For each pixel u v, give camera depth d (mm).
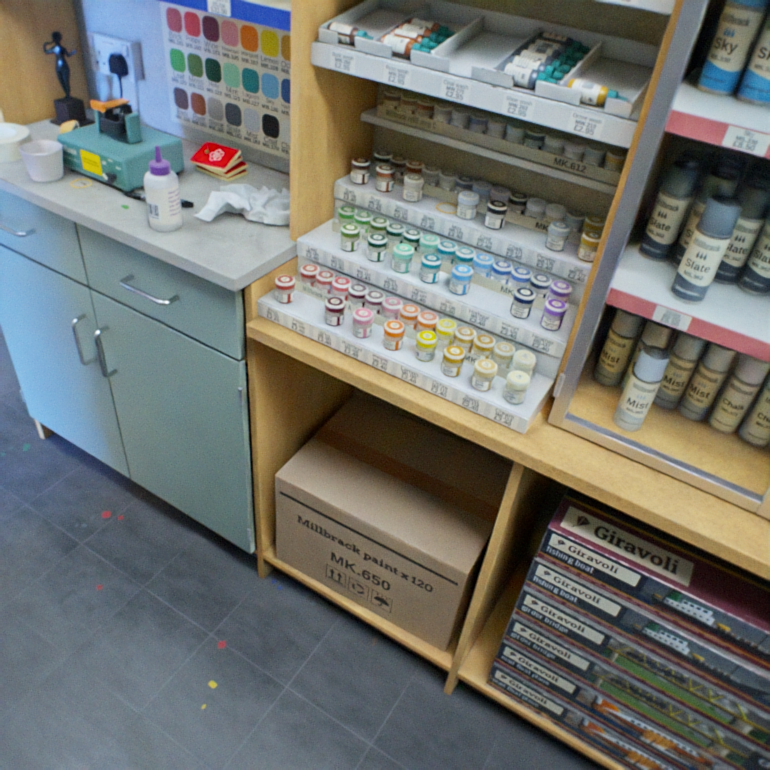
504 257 1143
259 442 1395
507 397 1016
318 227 1256
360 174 1229
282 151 1440
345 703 1468
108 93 1645
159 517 1816
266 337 1170
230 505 1548
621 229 826
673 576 1020
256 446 1400
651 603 1045
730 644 1004
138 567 1688
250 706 1443
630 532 1082
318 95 1102
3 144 1367
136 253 1247
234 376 1280
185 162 1468
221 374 1299
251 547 1607
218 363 1286
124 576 1664
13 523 1755
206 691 1460
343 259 1180
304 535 1499
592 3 991
